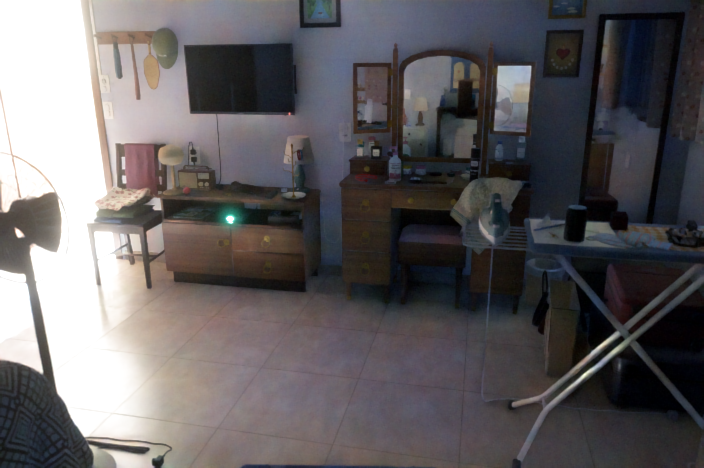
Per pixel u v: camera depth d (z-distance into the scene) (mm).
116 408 2460
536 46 3260
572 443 2213
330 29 3487
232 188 3810
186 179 3747
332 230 3873
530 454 2153
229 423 2352
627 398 2411
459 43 3347
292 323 3242
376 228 3324
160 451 2186
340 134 3655
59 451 1577
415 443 2220
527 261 3464
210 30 3654
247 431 2300
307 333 3122
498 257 3213
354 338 3062
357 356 2875
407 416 2389
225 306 3474
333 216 3842
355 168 3504
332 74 3564
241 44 3527
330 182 3776
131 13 3738
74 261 4281
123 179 4118
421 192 3202
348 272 3446
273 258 3599
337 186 3773
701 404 2358
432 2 3314
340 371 2738
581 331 3120
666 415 2358
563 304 2909
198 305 3491
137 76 3807
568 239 1856
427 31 3367
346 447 2200
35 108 5824
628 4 3099
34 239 1694
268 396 2539
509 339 3037
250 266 3652
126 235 4092
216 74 3618
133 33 3754
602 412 2405
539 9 3202
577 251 1818
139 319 3308
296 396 2537
